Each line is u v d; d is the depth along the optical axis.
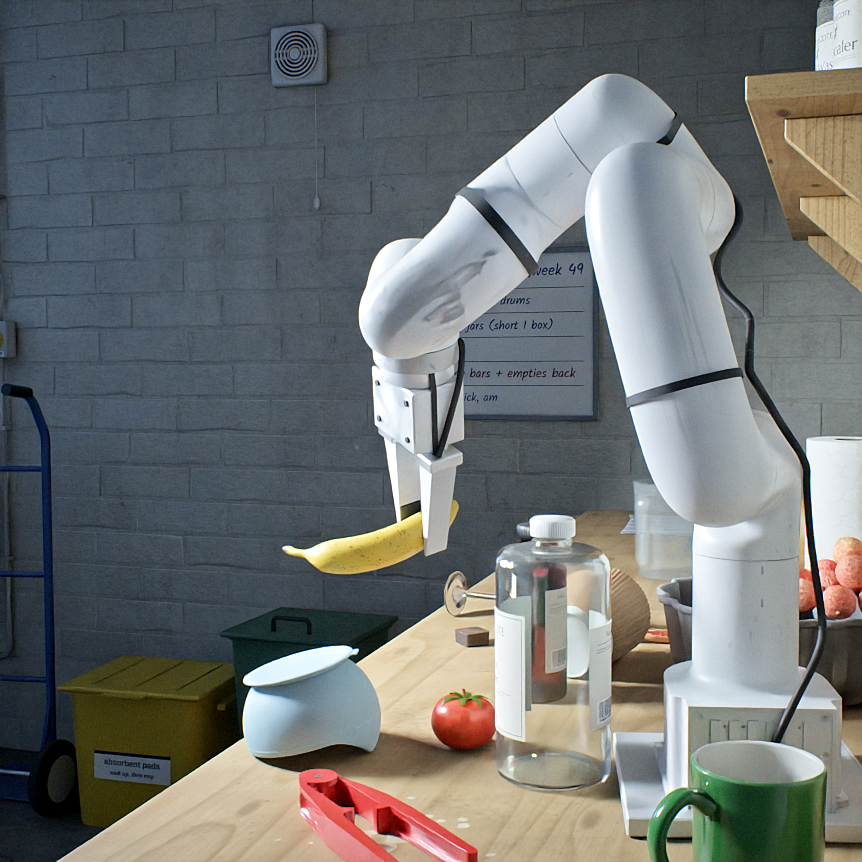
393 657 1.358
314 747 0.987
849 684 1.121
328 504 3.371
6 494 3.673
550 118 0.953
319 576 3.393
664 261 0.803
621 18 3.037
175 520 3.523
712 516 0.810
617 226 0.817
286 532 3.414
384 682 1.255
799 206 1.799
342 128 3.290
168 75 3.446
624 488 3.104
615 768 0.990
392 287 0.961
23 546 3.696
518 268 0.943
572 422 3.137
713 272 0.890
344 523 3.356
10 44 3.605
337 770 0.991
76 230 3.575
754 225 2.966
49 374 3.630
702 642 0.911
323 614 3.175
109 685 3.096
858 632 1.109
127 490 3.568
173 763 3.040
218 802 0.922
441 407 1.067
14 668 3.732
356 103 3.277
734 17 2.952
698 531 0.917
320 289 3.341
